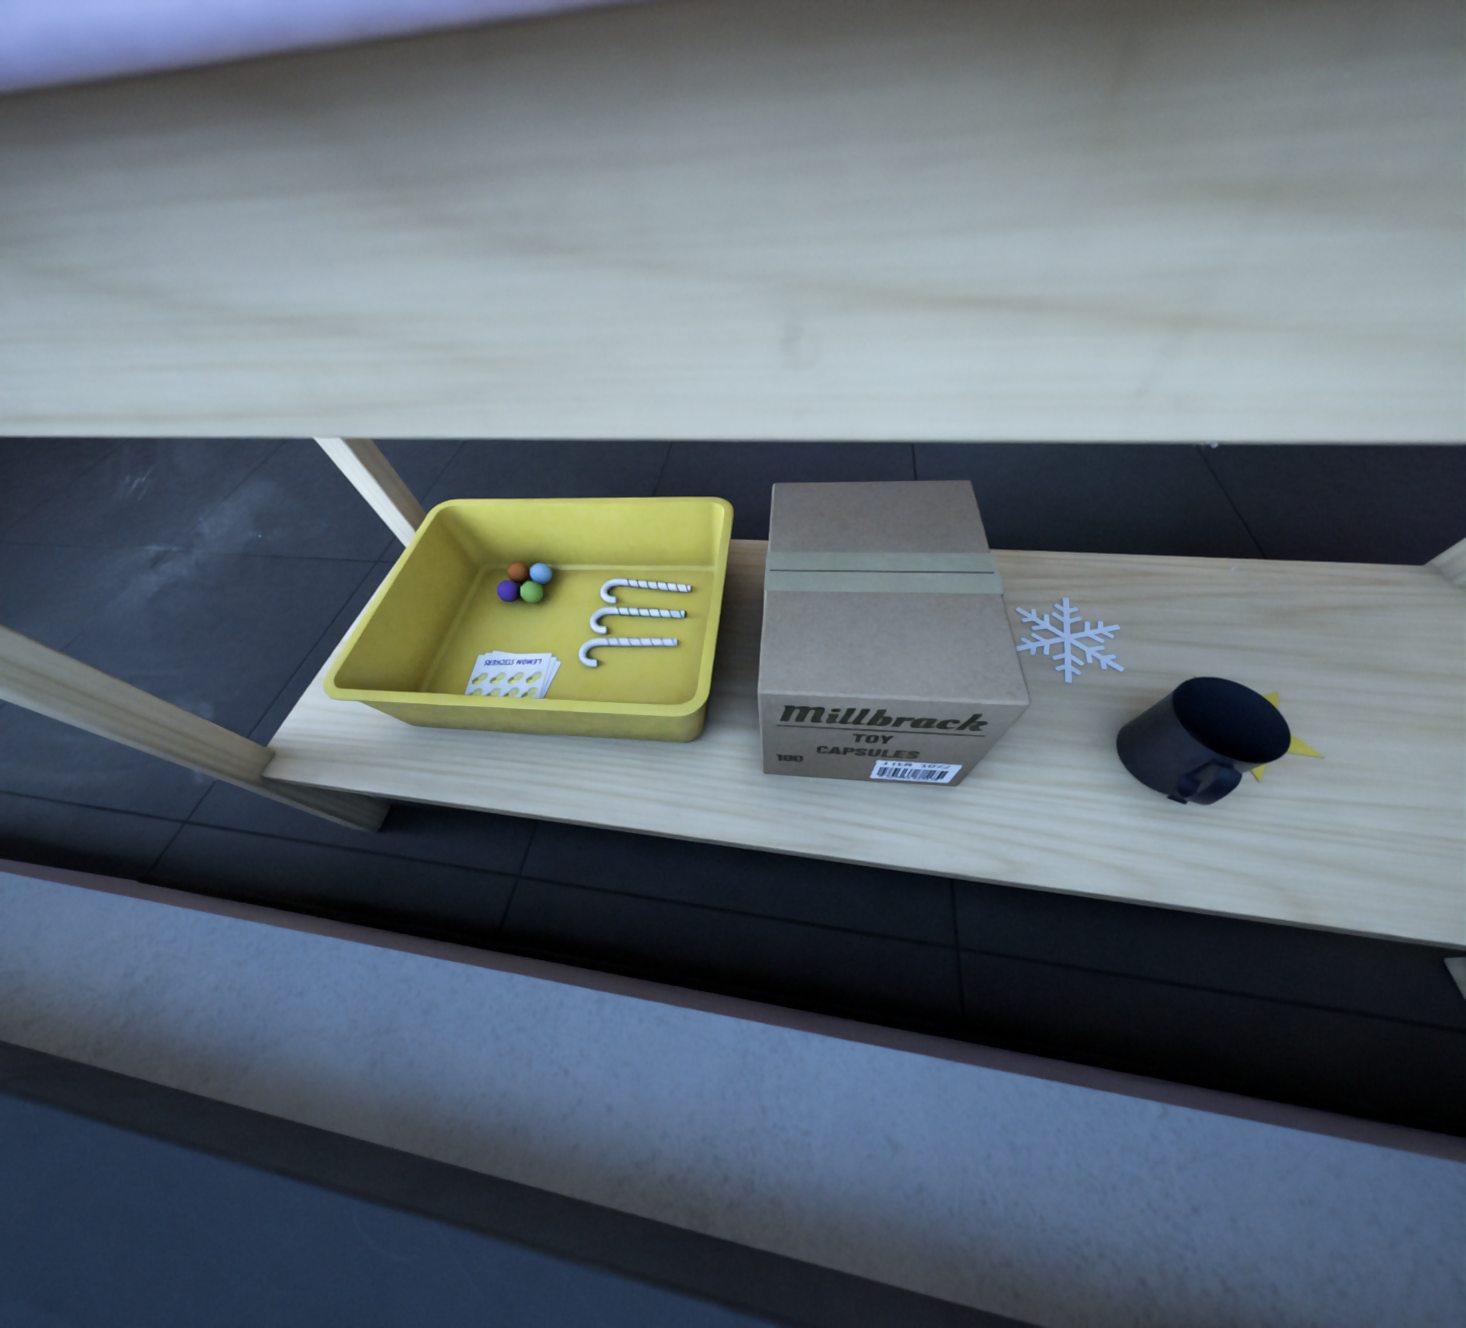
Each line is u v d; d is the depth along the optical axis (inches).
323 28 2.26
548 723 21.21
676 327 4.14
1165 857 17.79
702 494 45.33
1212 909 16.81
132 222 4.12
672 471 47.69
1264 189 2.99
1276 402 3.92
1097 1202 7.41
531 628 26.42
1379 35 2.49
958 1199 7.56
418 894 27.98
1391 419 3.89
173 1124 7.87
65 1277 6.74
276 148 3.56
